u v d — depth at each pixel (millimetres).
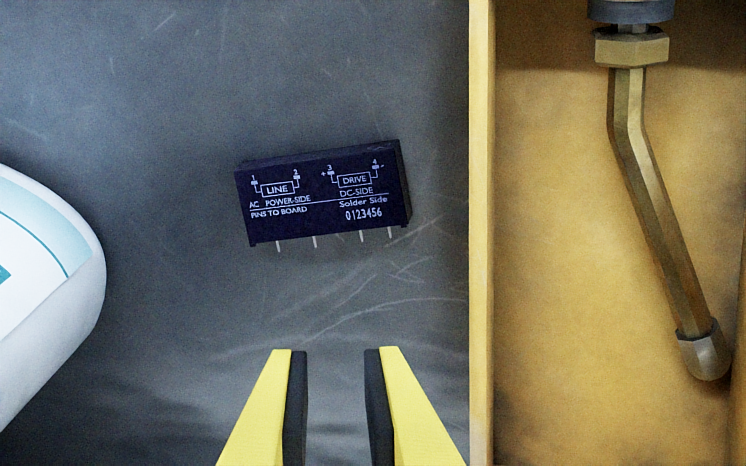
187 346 323
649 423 302
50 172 311
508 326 299
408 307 307
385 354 141
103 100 301
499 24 273
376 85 287
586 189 283
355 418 322
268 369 134
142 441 337
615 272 289
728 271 284
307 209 292
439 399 315
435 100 286
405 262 302
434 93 285
